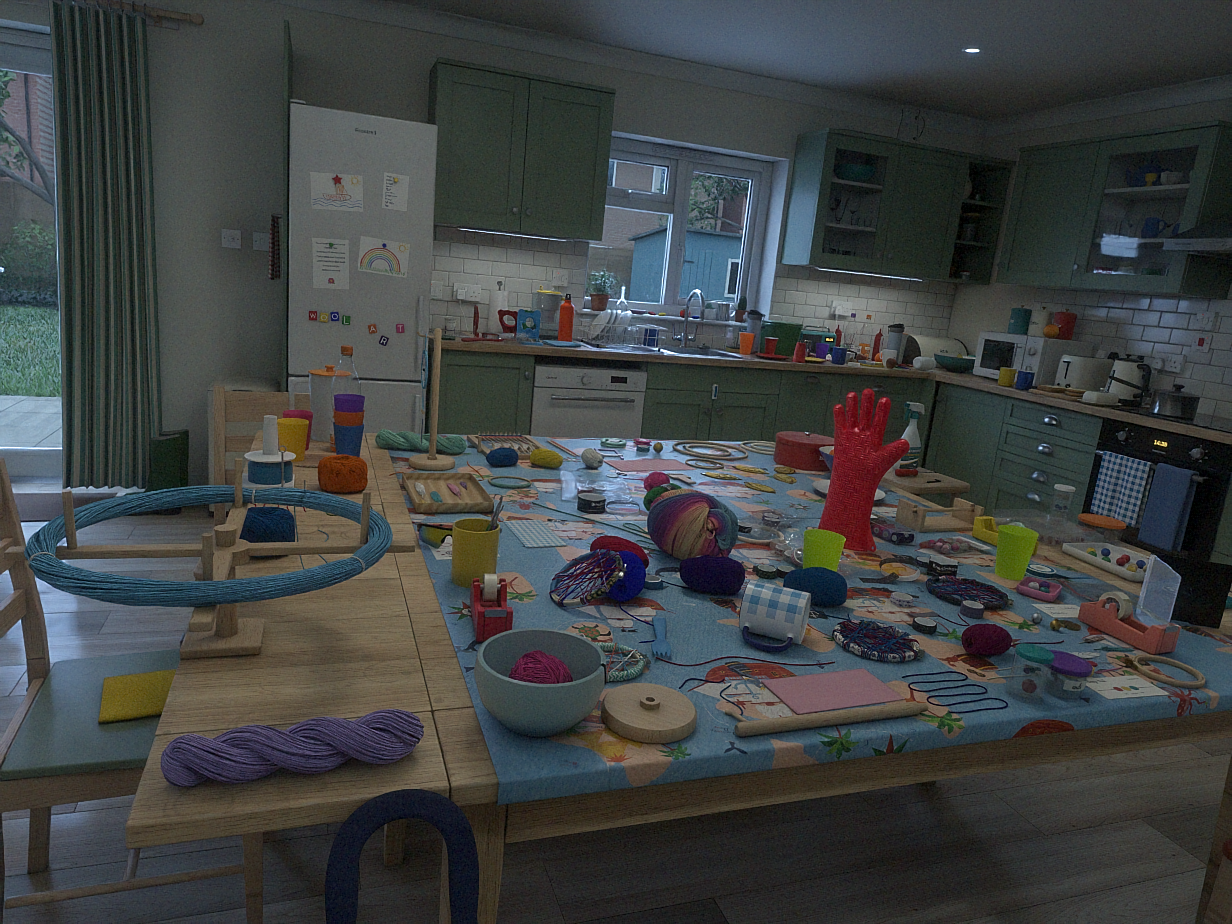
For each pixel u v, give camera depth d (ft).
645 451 8.588
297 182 11.355
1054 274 14.397
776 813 6.894
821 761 3.380
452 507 5.874
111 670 5.262
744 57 14.121
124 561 10.751
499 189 13.415
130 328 12.818
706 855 6.302
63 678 5.116
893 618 4.745
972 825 6.990
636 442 8.933
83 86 11.764
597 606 4.501
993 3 10.526
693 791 3.403
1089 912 6.098
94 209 12.224
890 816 7.002
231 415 8.049
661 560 5.338
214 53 12.545
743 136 15.640
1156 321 13.723
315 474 6.568
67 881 5.455
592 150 13.755
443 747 3.079
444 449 7.588
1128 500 11.766
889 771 3.750
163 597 2.923
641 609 4.519
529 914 5.559
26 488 13.259
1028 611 5.070
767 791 3.537
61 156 11.902
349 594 4.354
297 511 5.619
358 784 2.815
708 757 3.183
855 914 5.848
